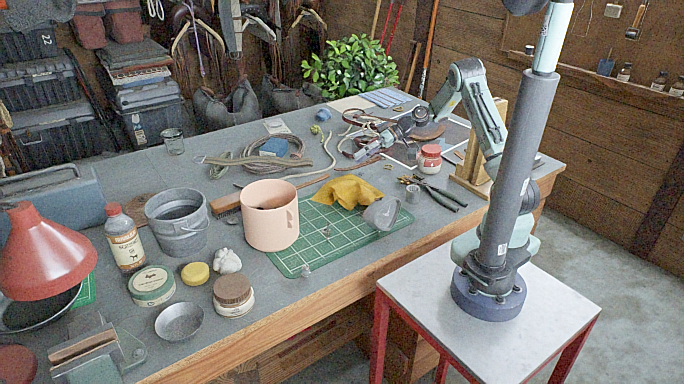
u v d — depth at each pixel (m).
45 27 3.031
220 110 3.513
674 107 2.181
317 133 1.763
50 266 0.642
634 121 2.355
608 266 2.492
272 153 1.543
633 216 2.521
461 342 0.919
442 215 1.309
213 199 1.367
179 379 0.932
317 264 1.120
